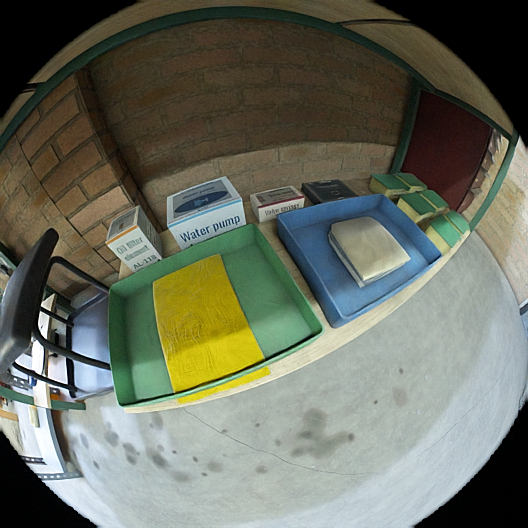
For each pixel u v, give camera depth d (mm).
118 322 287
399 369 353
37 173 148
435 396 264
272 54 225
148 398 226
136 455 255
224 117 377
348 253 319
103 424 298
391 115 438
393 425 264
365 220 369
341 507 129
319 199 437
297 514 141
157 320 304
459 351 309
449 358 313
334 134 513
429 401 263
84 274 330
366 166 688
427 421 226
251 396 379
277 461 269
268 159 545
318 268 345
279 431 320
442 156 394
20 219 211
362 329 271
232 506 175
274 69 274
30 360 372
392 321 436
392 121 469
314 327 258
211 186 372
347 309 291
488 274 420
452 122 218
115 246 303
